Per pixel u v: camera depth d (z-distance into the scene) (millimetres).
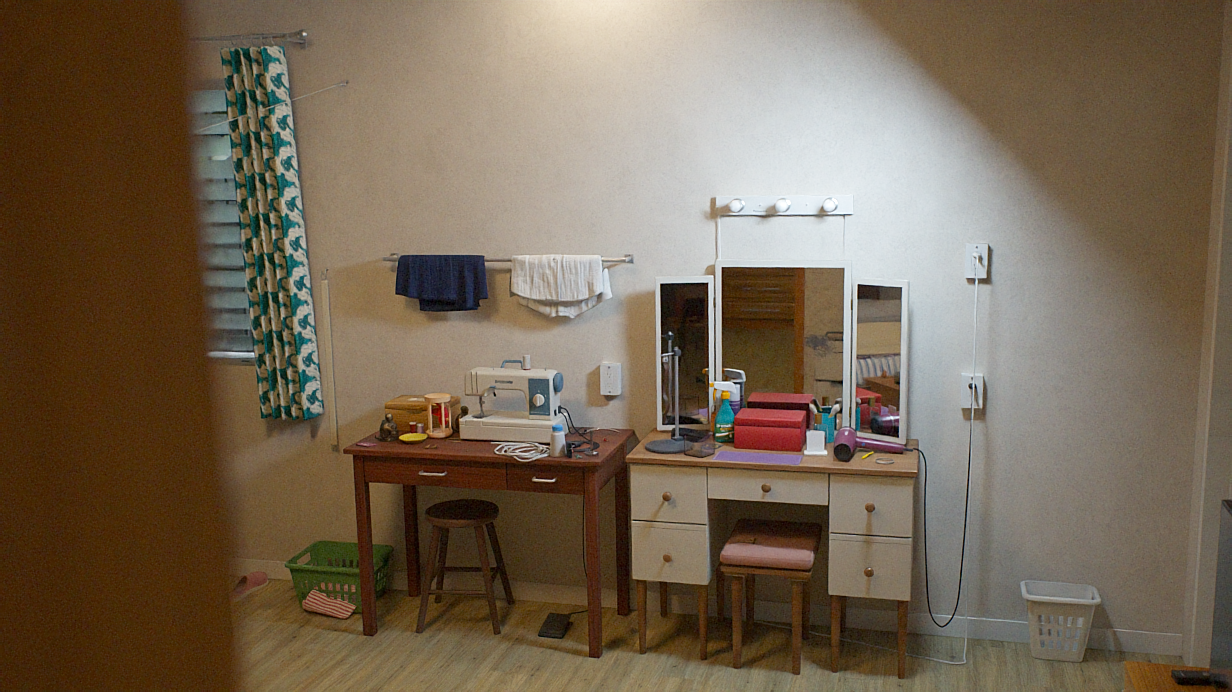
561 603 4783
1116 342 4065
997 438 4225
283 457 5018
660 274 4448
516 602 4803
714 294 4406
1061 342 4112
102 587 224
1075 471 4174
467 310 4604
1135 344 4050
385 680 4112
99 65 220
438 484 4308
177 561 247
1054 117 3994
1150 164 3941
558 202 4504
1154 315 4018
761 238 4324
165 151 239
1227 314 3798
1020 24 3972
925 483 4088
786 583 4526
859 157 4184
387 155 4656
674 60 4297
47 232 208
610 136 4407
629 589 4702
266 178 4587
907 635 4403
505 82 4478
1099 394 4109
